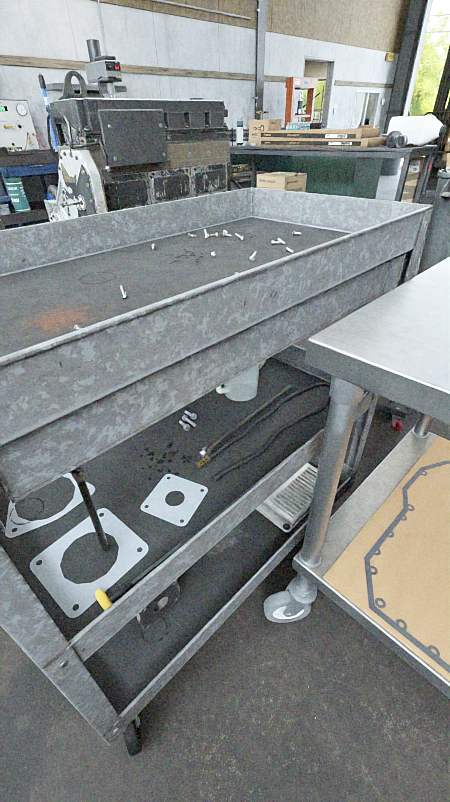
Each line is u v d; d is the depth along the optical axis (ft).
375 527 2.954
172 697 2.922
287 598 3.105
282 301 1.655
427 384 1.359
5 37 13.279
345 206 2.741
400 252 2.323
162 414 1.545
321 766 2.591
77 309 1.750
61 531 2.330
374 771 2.565
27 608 1.334
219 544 3.485
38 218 10.000
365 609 2.462
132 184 6.297
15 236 2.155
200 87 18.994
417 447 3.677
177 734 2.745
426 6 26.245
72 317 1.674
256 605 3.460
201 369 1.598
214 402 3.371
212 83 19.352
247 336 1.728
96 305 1.783
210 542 2.173
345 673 3.018
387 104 30.630
